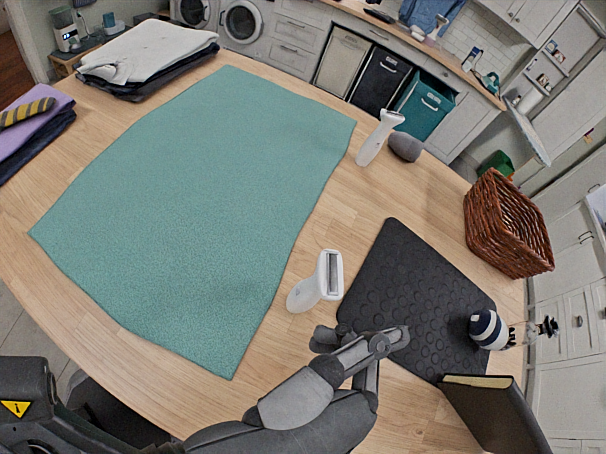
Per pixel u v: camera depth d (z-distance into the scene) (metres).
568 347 1.149
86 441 0.050
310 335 0.328
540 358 1.343
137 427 0.595
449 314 0.401
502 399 0.216
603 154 1.343
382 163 0.547
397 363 0.336
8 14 0.745
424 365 0.342
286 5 1.588
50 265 0.254
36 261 0.247
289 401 0.103
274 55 2.019
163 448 0.081
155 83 0.460
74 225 0.289
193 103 0.474
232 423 0.098
